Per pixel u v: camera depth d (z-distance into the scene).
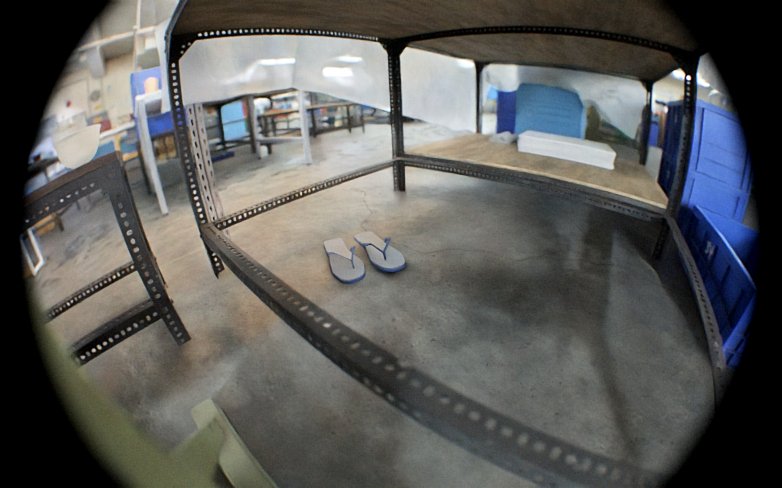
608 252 0.800
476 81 1.766
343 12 0.654
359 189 1.473
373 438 0.376
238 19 0.534
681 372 0.346
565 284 0.681
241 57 0.689
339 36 0.884
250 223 1.159
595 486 0.146
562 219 1.047
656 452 0.234
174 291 0.723
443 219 1.086
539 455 0.194
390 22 0.800
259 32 0.663
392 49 1.100
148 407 0.367
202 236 0.713
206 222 0.746
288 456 0.341
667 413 0.286
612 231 0.933
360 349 0.340
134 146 4.889
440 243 0.920
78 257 0.960
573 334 0.524
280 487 0.291
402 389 0.285
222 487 0.270
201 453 0.153
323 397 0.447
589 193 0.831
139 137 1.738
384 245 0.898
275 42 0.733
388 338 0.573
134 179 3.159
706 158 0.632
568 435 0.330
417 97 1.373
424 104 1.455
